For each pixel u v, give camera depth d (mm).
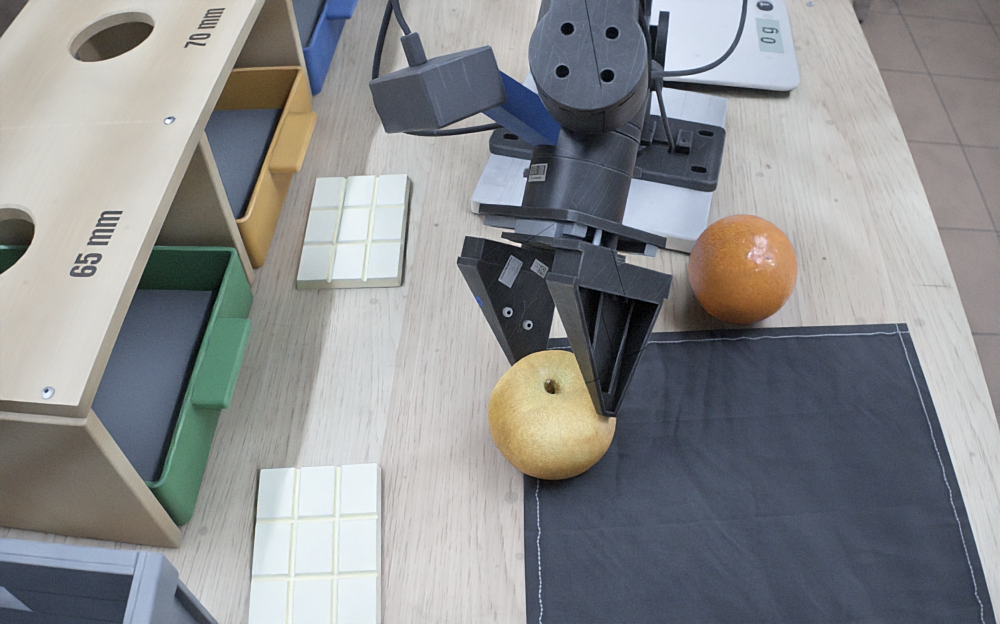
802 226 699
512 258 567
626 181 523
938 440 567
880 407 586
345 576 520
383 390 613
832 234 692
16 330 447
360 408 604
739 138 768
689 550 528
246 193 726
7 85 597
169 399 598
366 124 795
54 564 353
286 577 520
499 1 920
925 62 2273
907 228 695
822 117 786
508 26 888
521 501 556
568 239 476
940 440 567
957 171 1990
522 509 553
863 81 821
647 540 534
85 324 448
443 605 514
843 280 662
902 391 593
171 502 524
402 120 477
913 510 536
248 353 636
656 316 505
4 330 447
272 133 774
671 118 745
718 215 708
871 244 684
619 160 514
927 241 685
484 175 720
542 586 519
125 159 532
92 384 431
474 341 637
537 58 442
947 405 586
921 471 553
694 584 514
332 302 664
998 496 539
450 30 887
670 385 605
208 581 525
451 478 568
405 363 626
